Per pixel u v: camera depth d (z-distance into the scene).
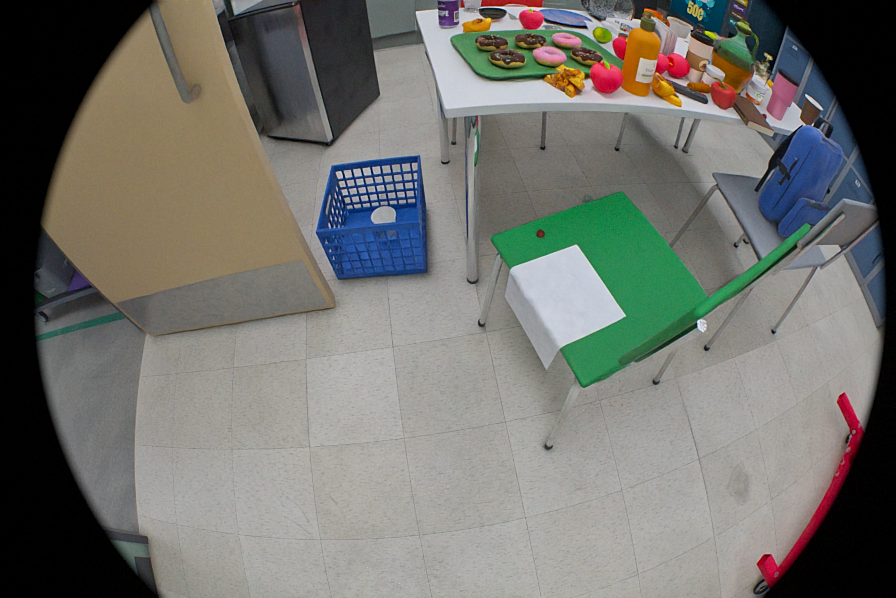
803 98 1.430
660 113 0.767
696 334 0.412
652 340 0.473
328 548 0.918
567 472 1.037
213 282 1.075
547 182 1.645
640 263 0.860
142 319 1.151
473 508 0.993
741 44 0.703
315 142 1.869
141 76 0.456
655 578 0.819
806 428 0.992
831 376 1.086
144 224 0.791
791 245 0.427
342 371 1.220
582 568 0.873
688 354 1.210
